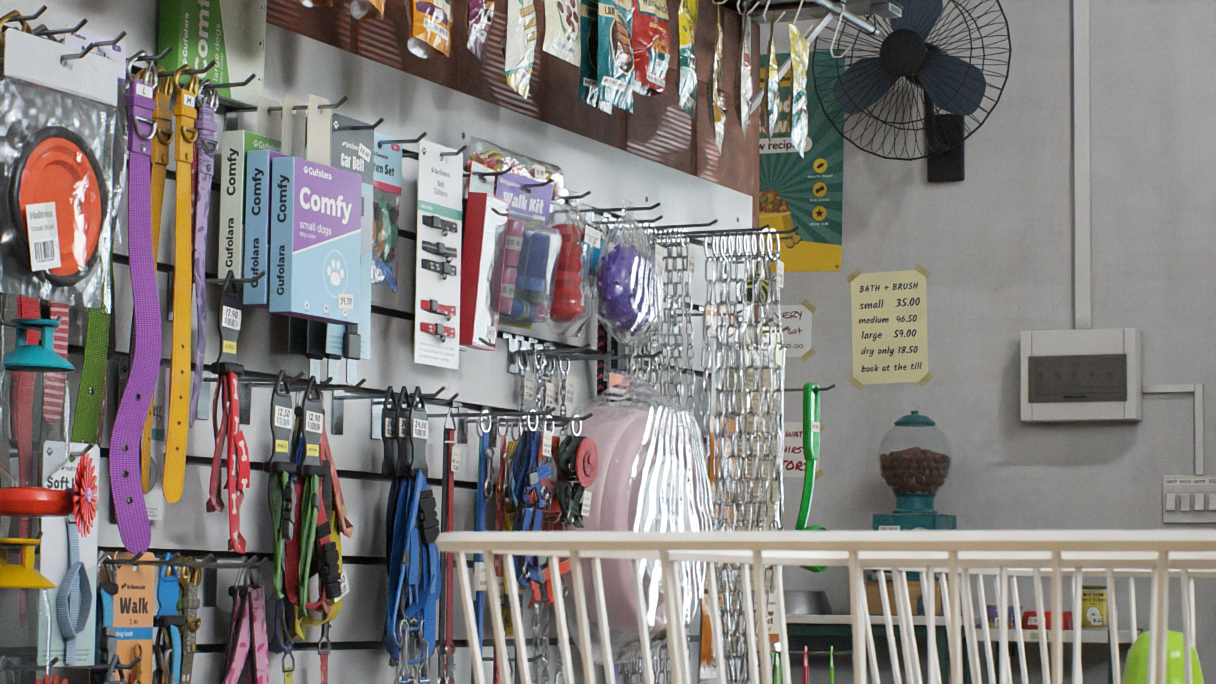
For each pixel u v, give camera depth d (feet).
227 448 9.471
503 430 11.934
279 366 10.308
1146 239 23.355
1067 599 23.368
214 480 9.420
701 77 14.371
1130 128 23.498
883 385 24.228
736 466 13.006
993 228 23.932
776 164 24.832
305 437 9.894
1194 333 23.112
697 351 13.874
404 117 11.226
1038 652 23.433
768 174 24.856
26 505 7.788
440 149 10.944
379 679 10.908
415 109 11.312
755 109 15.059
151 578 9.171
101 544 9.259
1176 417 23.114
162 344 9.620
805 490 13.895
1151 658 3.162
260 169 9.699
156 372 9.085
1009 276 23.833
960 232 24.055
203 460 9.913
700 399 13.051
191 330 9.786
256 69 10.016
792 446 24.533
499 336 12.027
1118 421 23.319
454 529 11.506
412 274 11.248
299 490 9.928
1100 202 23.552
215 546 9.883
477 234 11.139
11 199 7.580
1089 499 23.364
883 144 23.260
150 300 9.088
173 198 9.708
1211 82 23.239
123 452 8.978
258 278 9.543
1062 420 23.311
